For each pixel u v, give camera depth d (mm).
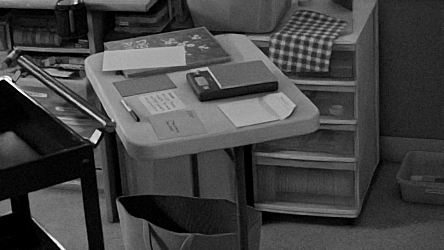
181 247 3079
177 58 3109
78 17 3455
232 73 2930
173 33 3279
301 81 3535
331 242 3653
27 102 2643
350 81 3501
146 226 3129
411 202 3864
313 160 3630
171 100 2879
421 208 3821
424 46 3969
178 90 2939
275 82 2884
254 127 2707
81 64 3745
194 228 3305
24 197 2852
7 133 2595
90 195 2388
